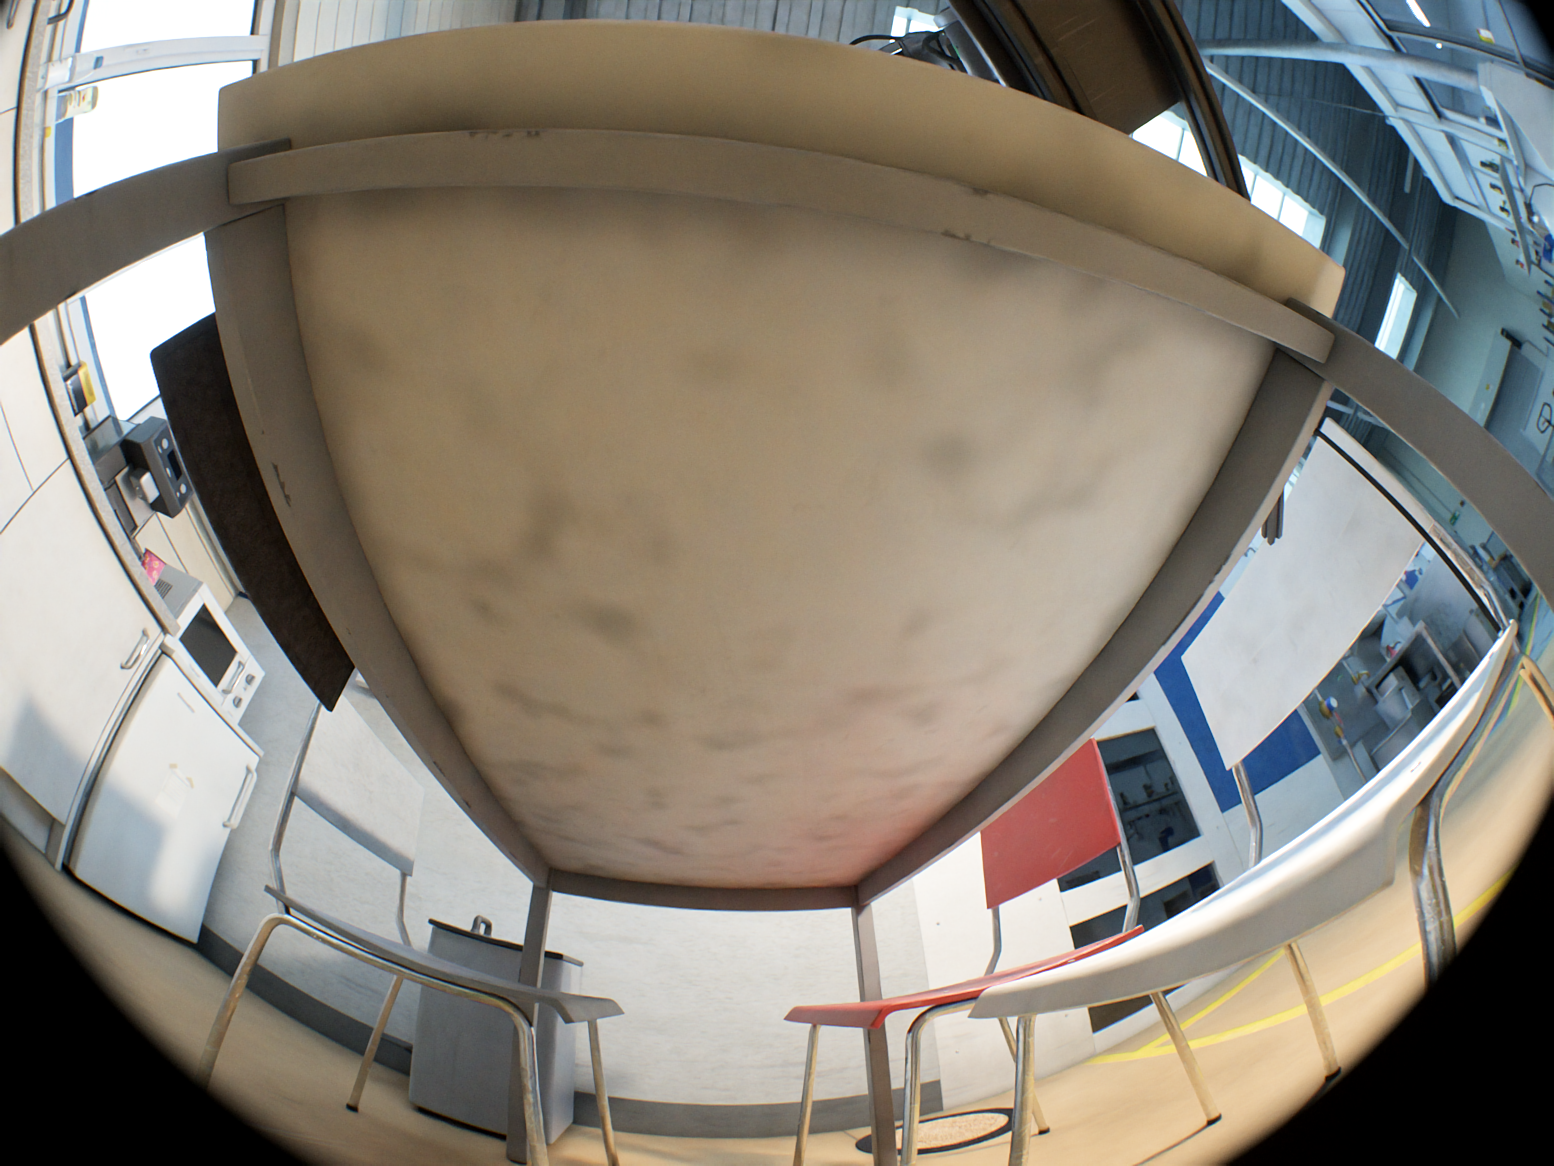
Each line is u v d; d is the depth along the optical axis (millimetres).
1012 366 260
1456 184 1532
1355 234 3599
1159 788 1596
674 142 161
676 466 285
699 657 370
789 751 454
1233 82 2677
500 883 996
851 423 274
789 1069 641
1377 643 1874
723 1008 801
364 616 313
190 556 1213
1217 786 1331
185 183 117
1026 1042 198
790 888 810
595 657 371
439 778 423
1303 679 346
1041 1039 636
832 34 3480
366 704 1344
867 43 3515
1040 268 234
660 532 308
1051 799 713
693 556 318
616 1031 691
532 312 239
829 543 315
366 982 564
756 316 245
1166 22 182
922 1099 524
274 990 362
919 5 3297
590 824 586
